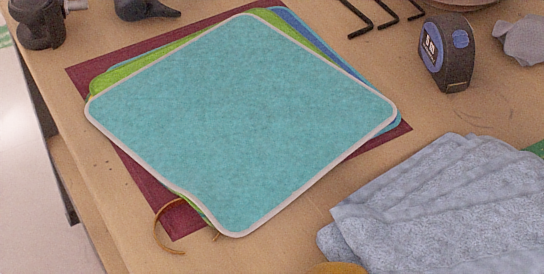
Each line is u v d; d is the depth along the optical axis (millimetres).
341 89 775
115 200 682
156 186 693
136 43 838
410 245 606
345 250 617
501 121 755
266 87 777
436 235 613
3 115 1897
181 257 639
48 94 781
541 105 771
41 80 796
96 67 809
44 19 805
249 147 718
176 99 764
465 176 663
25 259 1593
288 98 766
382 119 745
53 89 786
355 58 822
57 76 800
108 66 811
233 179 689
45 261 1589
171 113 750
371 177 702
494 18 873
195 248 646
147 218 668
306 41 834
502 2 895
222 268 631
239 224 657
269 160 706
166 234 656
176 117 746
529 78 800
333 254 622
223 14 876
